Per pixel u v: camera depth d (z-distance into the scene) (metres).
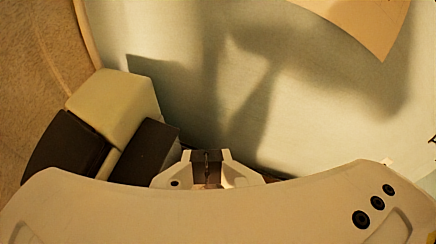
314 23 0.119
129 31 0.215
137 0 0.158
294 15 0.124
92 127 0.148
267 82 0.218
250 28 0.161
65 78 0.244
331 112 0.205
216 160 0.078
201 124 0.386
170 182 0.057
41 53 0.135
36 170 0.081
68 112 0.153
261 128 0.313
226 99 0.282
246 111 0.288
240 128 0.340
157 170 0.179
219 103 0.298
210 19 0.167
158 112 0.275
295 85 0.201
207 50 0.210
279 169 0.442
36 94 0.155
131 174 0.169
